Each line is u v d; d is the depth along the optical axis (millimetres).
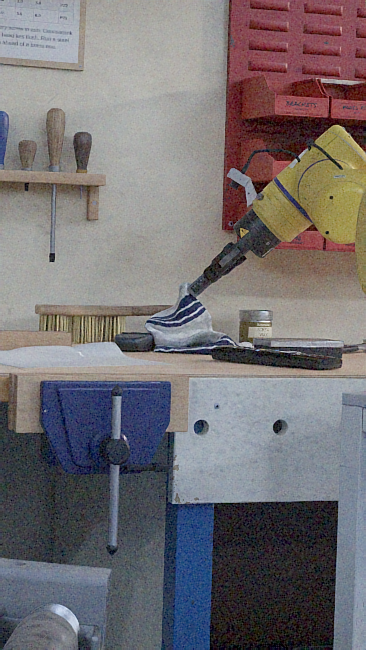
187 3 2943
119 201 2920
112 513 2053
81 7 2874
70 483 2800
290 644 2959
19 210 2863
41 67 2862
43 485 2901
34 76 2859
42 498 2902
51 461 2135
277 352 2389
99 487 2622
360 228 2049
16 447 2882
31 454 2891
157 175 2941
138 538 2410
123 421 2094
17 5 2836
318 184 2502
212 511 2241
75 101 2885
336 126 2625
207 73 2962
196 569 2238
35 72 2859
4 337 2567
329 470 2270
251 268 3008
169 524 2257
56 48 2862
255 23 2963
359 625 2023
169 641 2248
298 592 3033
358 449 2007
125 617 2469
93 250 2909
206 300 2983
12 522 2887
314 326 3055
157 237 2947
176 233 2958
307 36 3004
